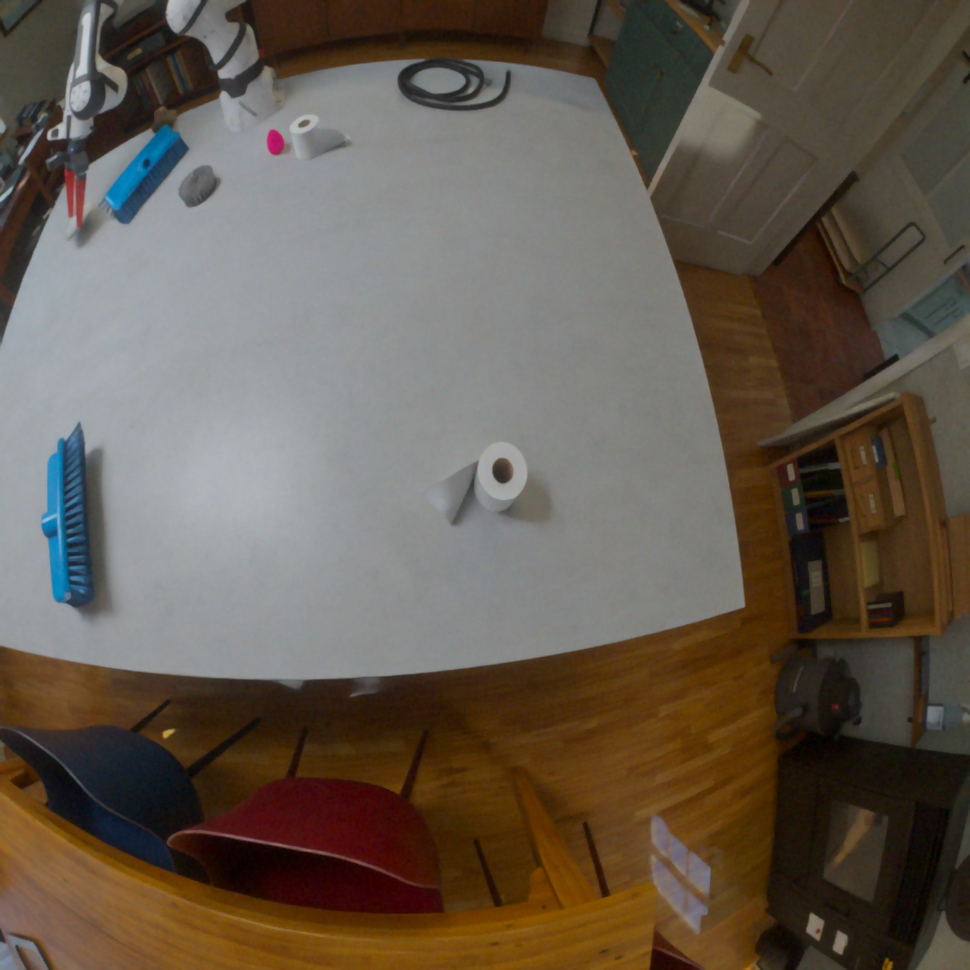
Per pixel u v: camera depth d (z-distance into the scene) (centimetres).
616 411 61.3
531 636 53.3
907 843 49.3
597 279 66.2
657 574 57.1
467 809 114.7
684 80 120.8
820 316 184.2
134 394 52.3
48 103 66.3
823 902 77.2
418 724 118.6
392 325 59.6
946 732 60.0
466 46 193.4
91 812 57.0
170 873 47.1
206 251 58.9
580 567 55.9
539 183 69.7
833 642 129.9
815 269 195.1
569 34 204.7
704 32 97.5
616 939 45.0
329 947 40.4
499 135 71.9
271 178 63.6
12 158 61.6
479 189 67.5
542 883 61.4
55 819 40.7
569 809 117.9
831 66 55.4
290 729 112.8
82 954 26.0
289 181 63.8
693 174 120.3
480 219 65.8
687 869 116.1
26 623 40.7
